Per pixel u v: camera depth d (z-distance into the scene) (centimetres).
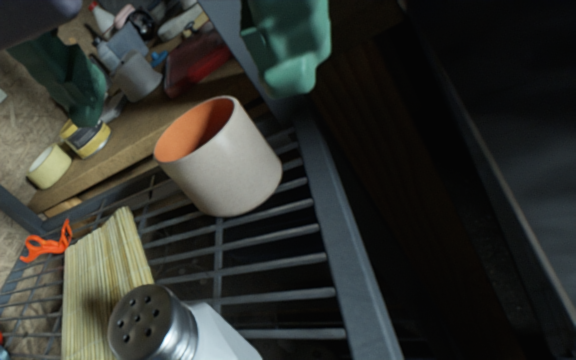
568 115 15.0
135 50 55.8
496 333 46.2
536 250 13.0
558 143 14.6
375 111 32.0
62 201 63.5
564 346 48.4
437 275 43.0
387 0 25.2
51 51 13.6
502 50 19.4
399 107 31.0
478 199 81.4
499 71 18.7
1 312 53.6
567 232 12.6
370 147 34.6
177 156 30.2
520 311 64.3
